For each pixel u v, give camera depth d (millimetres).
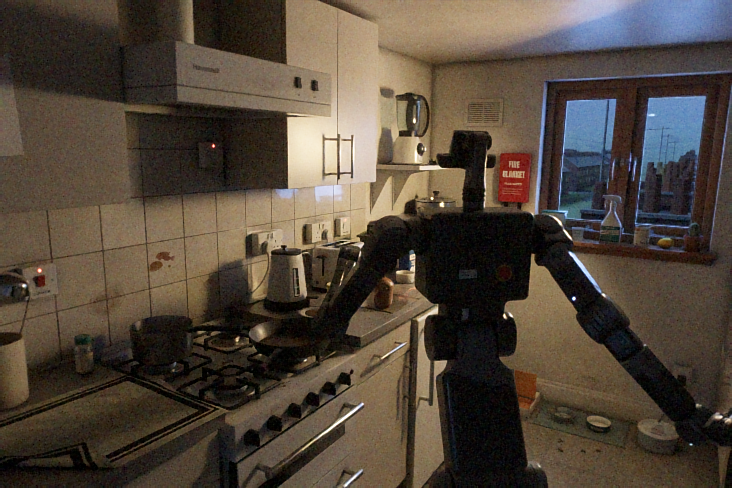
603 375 3120
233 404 1399
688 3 1913
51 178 1152
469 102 3280
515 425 1425
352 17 2047
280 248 2099
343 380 1666
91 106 1210
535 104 3087
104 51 1222
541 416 3112
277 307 2025
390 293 2061
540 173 3197
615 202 2948
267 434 1403
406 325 2116
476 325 1492
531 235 1430
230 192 2003
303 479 1558
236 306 2084
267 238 2152
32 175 1118
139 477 1100
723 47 2594
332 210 2590
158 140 1712
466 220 1385
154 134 1697
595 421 3050
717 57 2613
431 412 2376
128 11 1583
